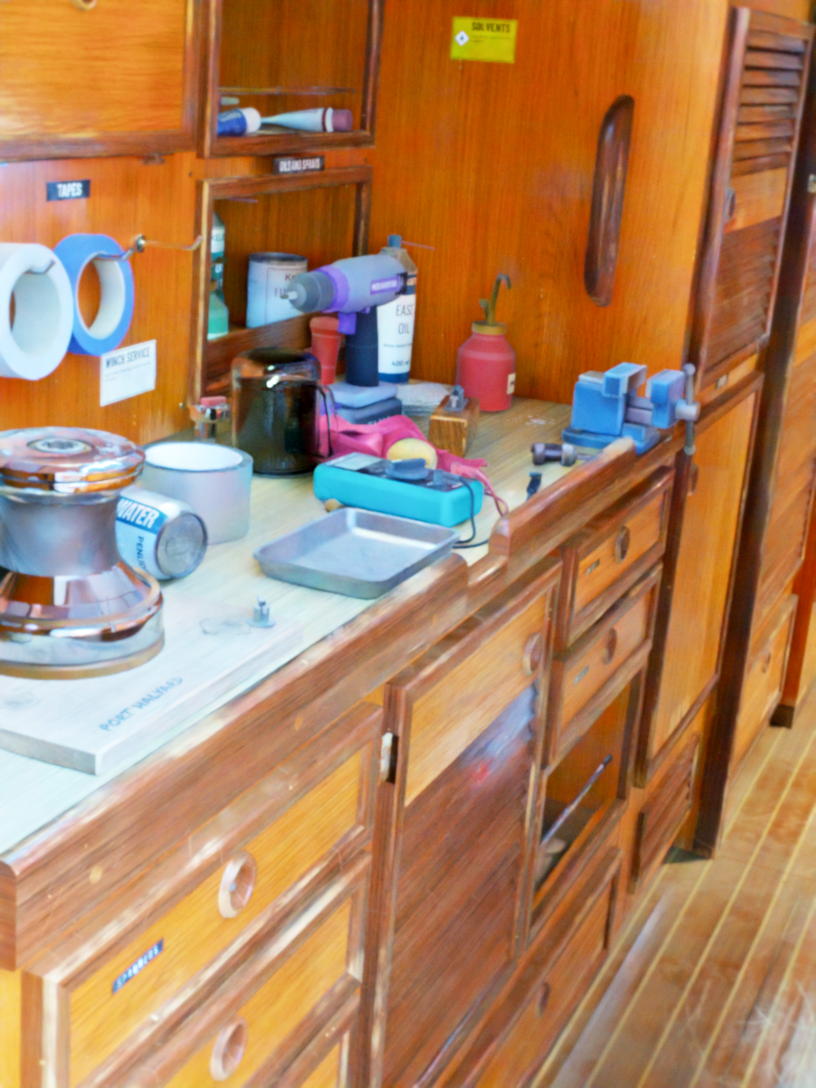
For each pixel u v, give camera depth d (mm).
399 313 2062
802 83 2323
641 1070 2165
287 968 1165
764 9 2078
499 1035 1740
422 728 1338
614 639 1901
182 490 1385
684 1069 2175
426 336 2143
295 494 1583
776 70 2188
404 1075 1479
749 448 2486
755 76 2054
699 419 2108
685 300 1994
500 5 1994
